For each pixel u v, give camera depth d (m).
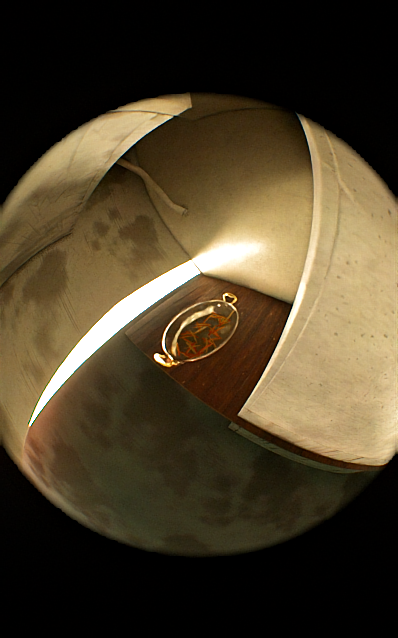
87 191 0.118
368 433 0.062
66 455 0.235
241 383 0.418
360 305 0.055
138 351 0.627
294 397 0.152
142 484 0.304
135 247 0.737
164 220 0.874
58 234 0.301
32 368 0.263
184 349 0.530
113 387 0.512
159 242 0.848
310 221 0.379
